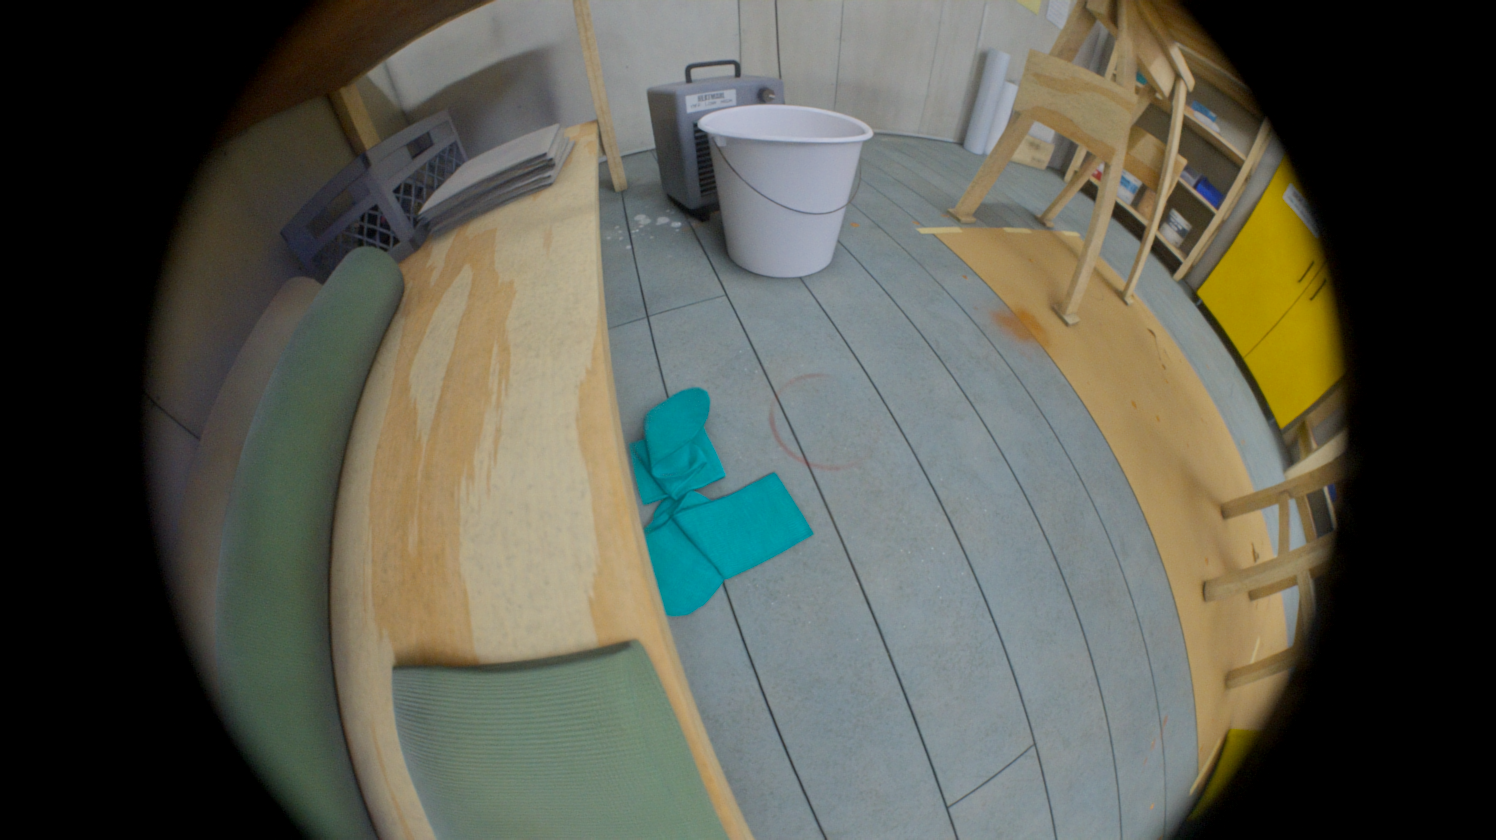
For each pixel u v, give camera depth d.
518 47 0.529
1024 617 0.297
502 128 0.746
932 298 0.569
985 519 0.367
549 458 0.178
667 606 0.327
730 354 0.504
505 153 0.398
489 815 0.063
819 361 0.494
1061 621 0.283
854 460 0.416
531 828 0.067
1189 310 0.695
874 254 0.636
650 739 0.103
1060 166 1.440
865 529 0.373
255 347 0.120
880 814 0.198
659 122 0.555
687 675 0.298
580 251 0.283
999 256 0.666
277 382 0.106
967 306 0.562
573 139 0.568
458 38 0.391
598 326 0.228
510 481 0.171
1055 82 0.275
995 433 0.426
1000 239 0.715
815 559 0.359
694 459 0.396
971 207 0.713
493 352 0.223
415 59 0.359
